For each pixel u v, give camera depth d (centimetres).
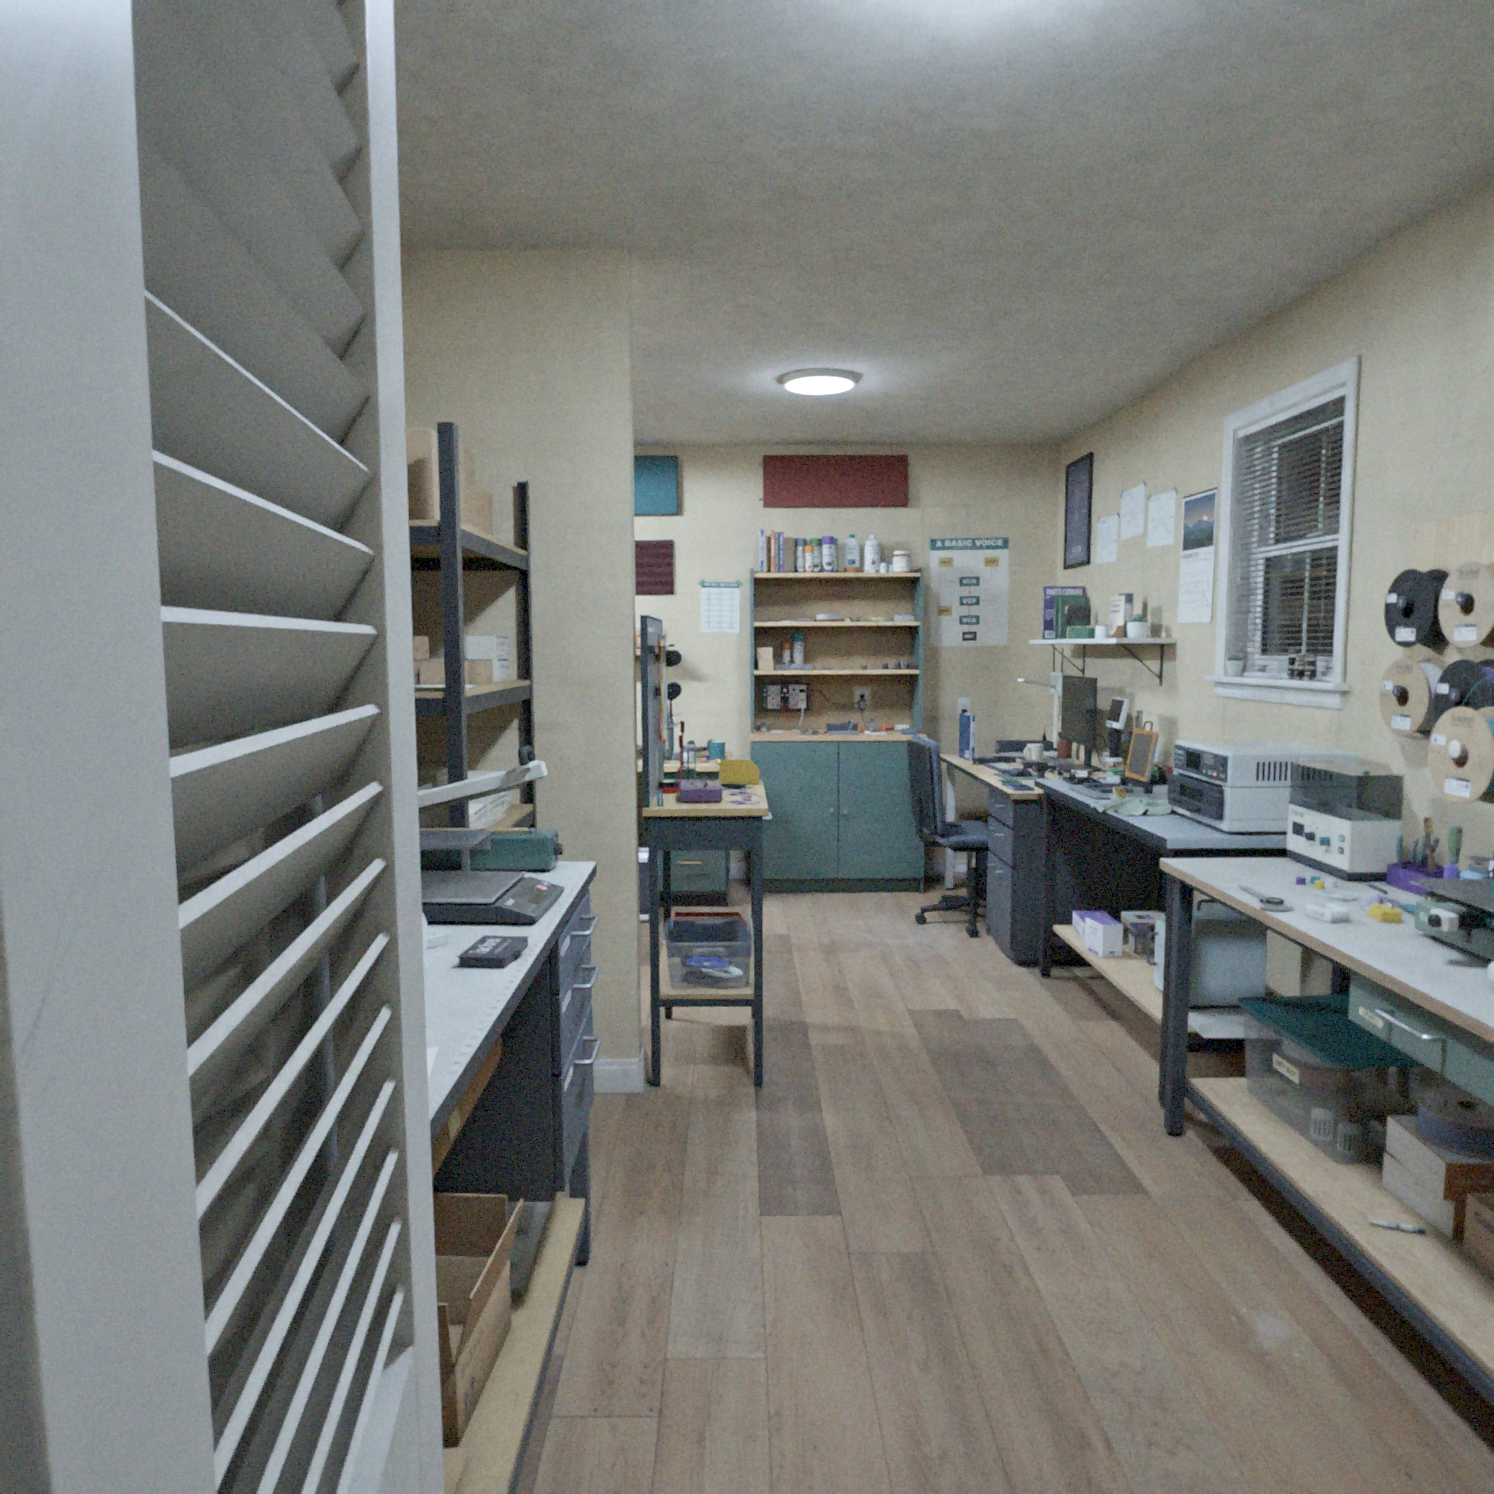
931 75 203.2
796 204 263.3
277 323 29.5
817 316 353.6
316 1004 45.9
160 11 20.7
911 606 588.5
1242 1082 279.5
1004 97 211.5
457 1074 112.2
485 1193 183.7
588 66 199.6
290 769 31.3
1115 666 498.4
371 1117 39.2
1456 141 229.2
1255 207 264.9
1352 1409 182.3
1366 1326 204.7
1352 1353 196.8
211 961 27.0
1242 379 371.1
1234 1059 338.2
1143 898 433.7
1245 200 260.7
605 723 305.8
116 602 17.6
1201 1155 274.6
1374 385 293.9
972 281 319.7
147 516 18.9
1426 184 251.0
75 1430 15.6
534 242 287.3
